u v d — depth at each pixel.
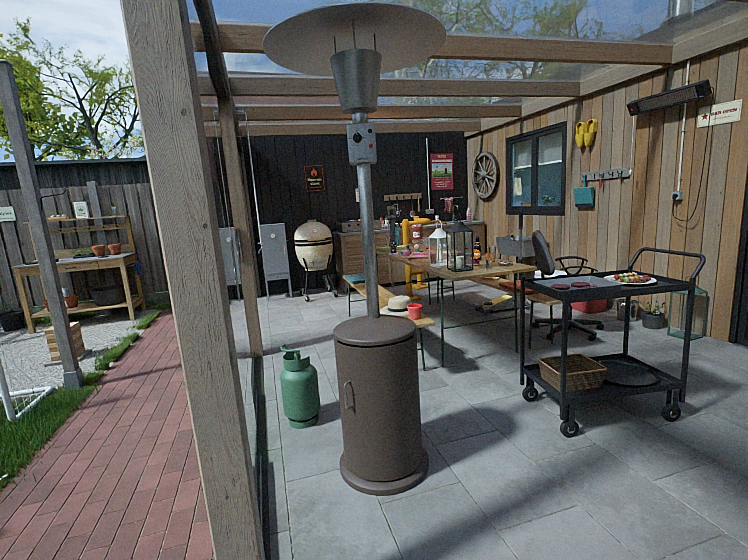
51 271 2.987
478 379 2.874
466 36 2.805
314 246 5.433
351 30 1.653
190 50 0.899
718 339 3.279
